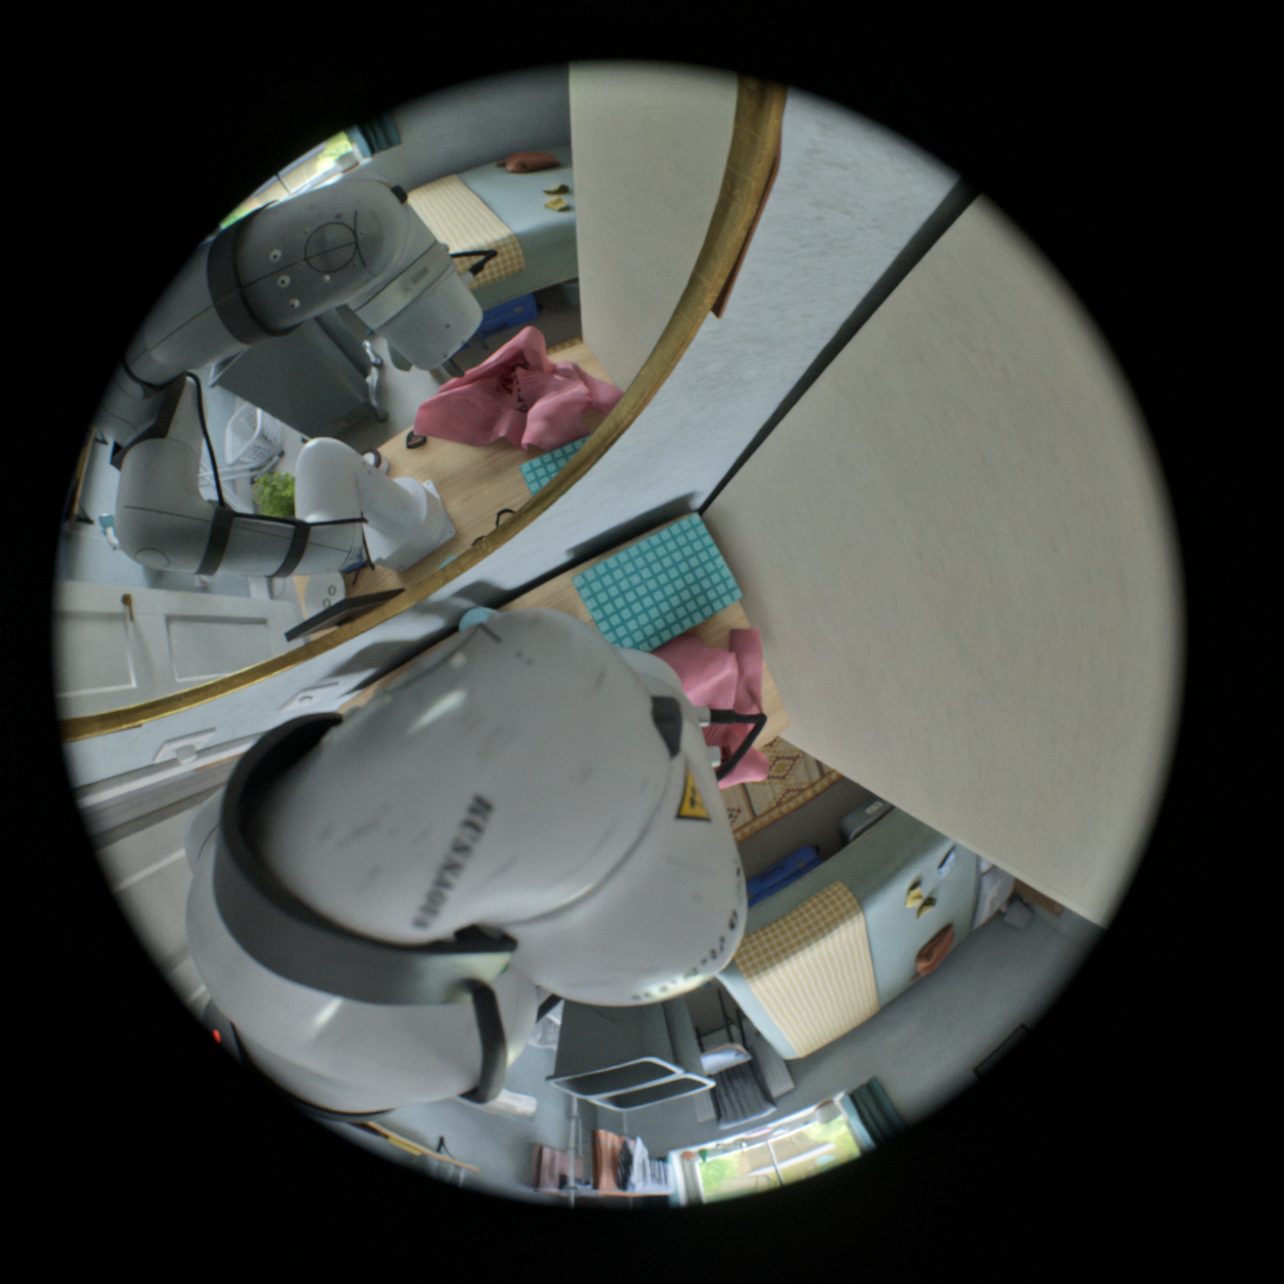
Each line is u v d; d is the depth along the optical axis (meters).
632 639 0.494
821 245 0.095
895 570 0.263
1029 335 0.058
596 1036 0.815
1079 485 0.074
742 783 1.539
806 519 0.361
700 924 0.058
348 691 0.559
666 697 0.077
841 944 0.966
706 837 0.068
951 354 0.113
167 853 0.350
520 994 0.075
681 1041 0.847
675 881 0.058
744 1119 0.705
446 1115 0.507
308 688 0.386
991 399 0.106
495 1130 0.564
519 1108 0.624
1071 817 0.107
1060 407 0.065
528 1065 1.129
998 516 0.140
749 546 0.531
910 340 0.133
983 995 0.656
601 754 0.054
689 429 0.289
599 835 0.050
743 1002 0.973
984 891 0.991
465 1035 0.051
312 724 0.077
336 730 0.054
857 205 0.064
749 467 0.415
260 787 0.056
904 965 1.010
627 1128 0.887
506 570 0.444
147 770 0.169
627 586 0.493
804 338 0.187
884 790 0.410
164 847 0.350
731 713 0.174
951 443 0.151
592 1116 1.006
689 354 0.176
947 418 0.143
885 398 0.182
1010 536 0.137
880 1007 1.009
